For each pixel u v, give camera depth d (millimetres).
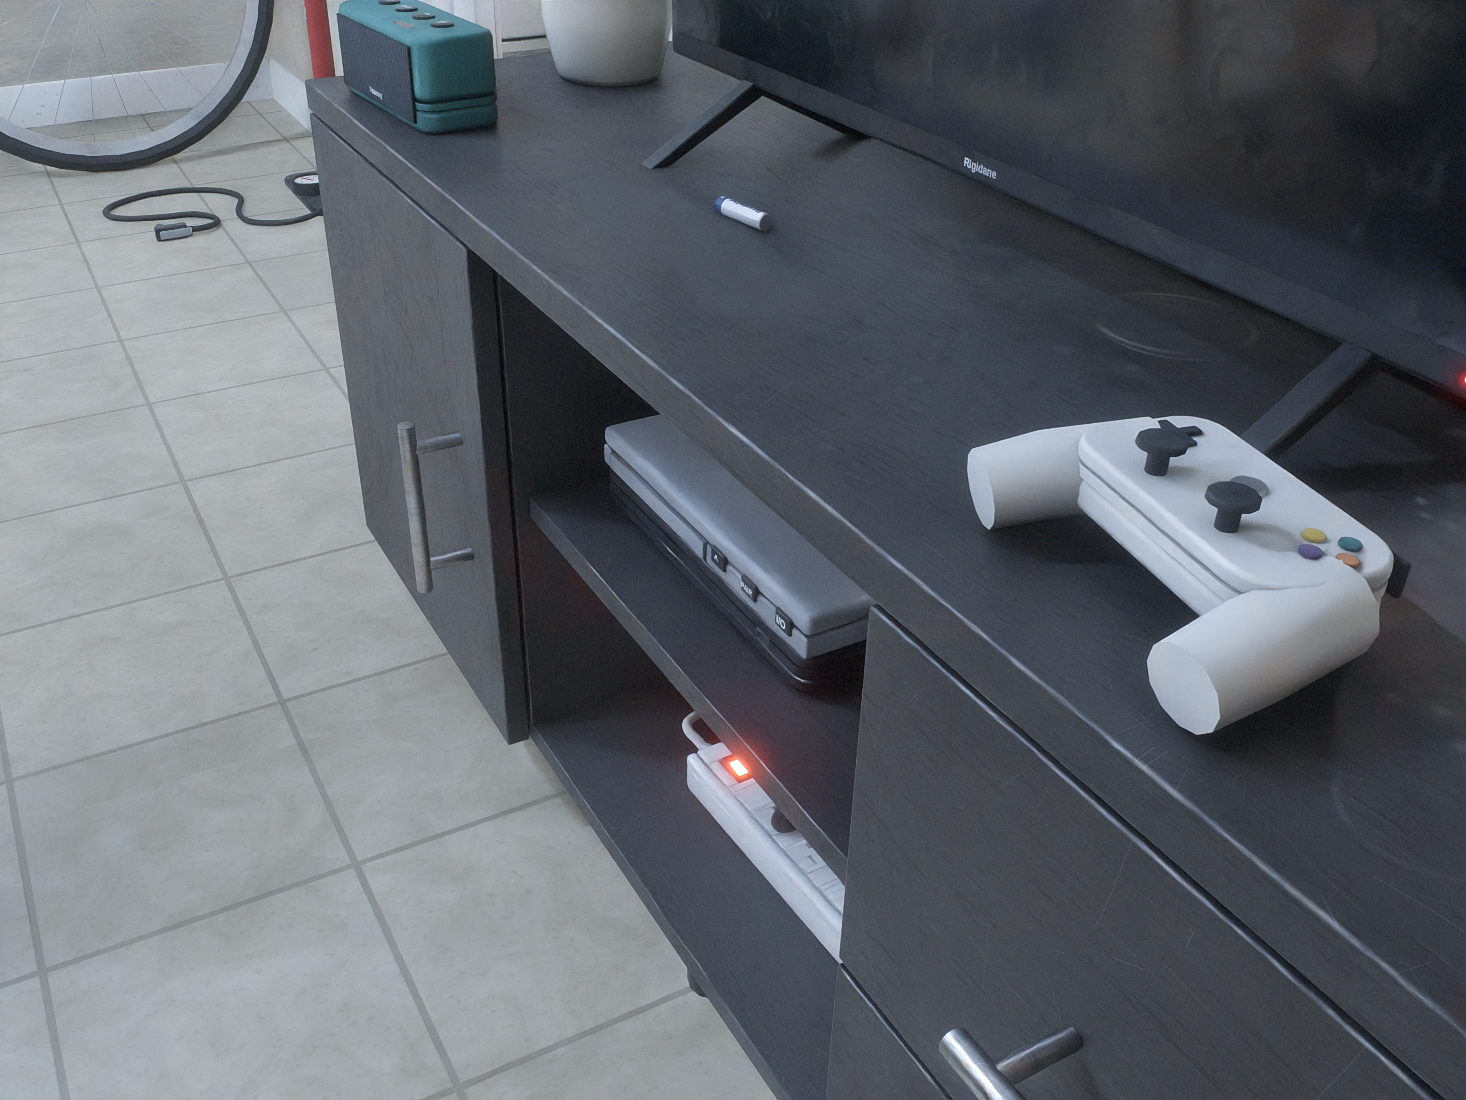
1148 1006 433
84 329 1928
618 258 767
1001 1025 516
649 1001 948
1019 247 793
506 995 950
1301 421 549
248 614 1337
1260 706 410
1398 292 533
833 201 859
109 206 2365
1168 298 729
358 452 1288
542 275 746
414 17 992
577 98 1071
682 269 753
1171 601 482
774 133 992
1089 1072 472
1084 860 444
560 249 778
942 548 510
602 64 1090
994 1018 519
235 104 2618
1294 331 693
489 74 976
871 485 550
